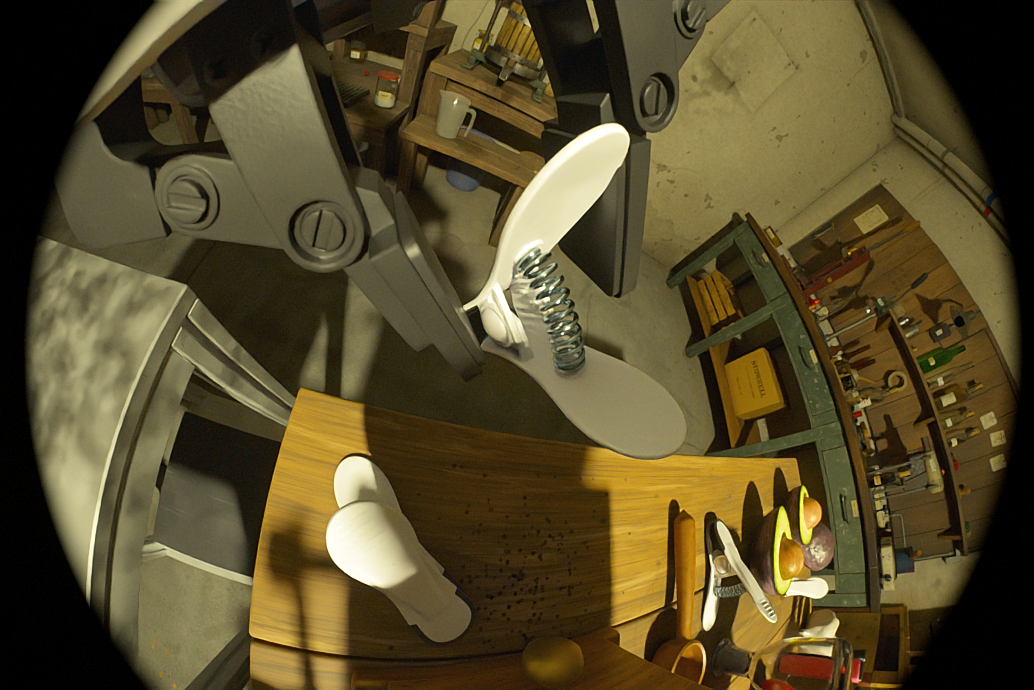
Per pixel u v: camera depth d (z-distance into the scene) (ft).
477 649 0.286
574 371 0.217
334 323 2.698
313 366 2.424
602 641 0.314
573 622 0.358
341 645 0.218
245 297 2.269
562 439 3.431
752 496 0.748
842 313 3.758
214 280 2.116
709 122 3.867
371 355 2.770
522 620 0.332
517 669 0.253
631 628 0.388
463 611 0.277
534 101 3.038
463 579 0.330
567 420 3.589
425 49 2.429
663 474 0.588
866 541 1.699
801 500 0.735
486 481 0.411
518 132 4.663
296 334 2.445
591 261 0.228
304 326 2.519
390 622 0.261
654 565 0.472
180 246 1.952
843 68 1.943
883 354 2.871
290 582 0.227
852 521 2.015
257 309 2.304
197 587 1.062
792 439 3.252
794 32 1.924
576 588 0.389
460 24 2.930
